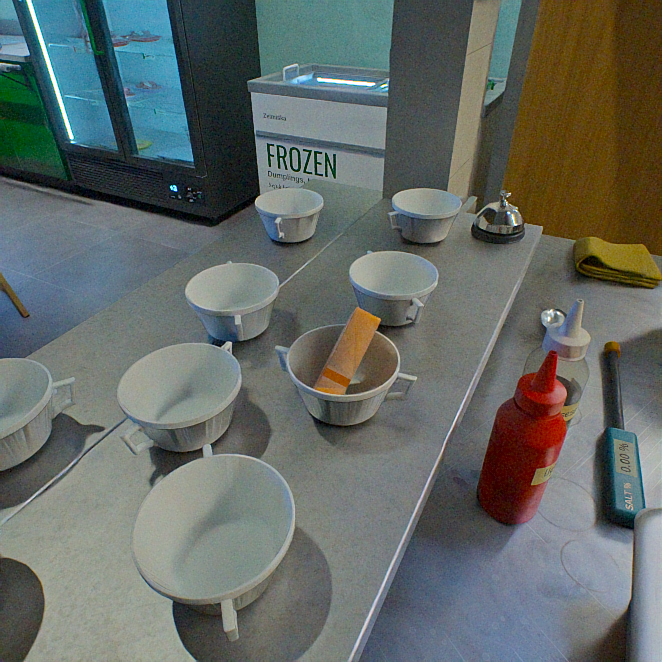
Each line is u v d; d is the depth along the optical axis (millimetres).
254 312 576
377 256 674
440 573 474
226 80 2846
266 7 2904
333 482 448
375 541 403
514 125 1852
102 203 3437
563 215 1934
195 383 528
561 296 862
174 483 385
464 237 846
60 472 460
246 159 3198
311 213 791
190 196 3012
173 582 367
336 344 504
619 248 955
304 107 2415
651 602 354
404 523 416
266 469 389
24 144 3510
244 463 397
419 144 902
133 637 348
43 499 437
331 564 388
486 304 680
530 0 1672
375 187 2460
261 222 899
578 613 446
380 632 433
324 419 492
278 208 871
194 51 2584
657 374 699
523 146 1865
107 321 652
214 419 448
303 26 2861
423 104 863
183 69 2562
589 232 1926
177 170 2945
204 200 2987
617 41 1591
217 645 343
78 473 458
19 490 445
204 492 403
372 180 2448
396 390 544
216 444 485
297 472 457
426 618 442
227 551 391
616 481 533
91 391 546
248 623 354
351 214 926
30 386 503
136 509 428
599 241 959
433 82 837
